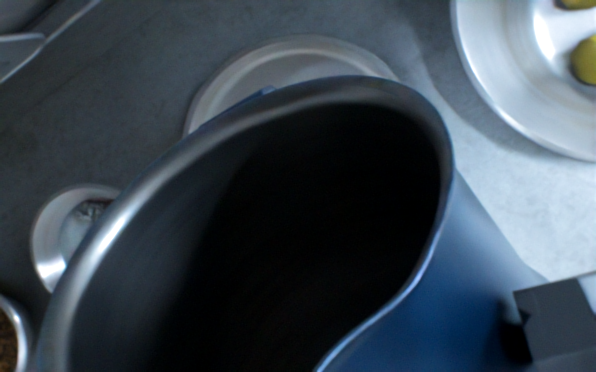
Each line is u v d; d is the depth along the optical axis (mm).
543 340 105
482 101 477
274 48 495
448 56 479
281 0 501
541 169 472
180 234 163
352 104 141
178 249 163
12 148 563
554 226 474
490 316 114
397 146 146
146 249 158
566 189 470
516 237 480
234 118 155
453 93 480
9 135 562
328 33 496
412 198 161
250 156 160
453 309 107
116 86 537
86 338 140
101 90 540
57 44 476
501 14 437
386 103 133
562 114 427
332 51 490
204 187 161
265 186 166
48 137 555
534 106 423
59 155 554
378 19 487
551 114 423
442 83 481
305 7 498
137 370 150
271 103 152
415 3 480
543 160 471
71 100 547
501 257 122
